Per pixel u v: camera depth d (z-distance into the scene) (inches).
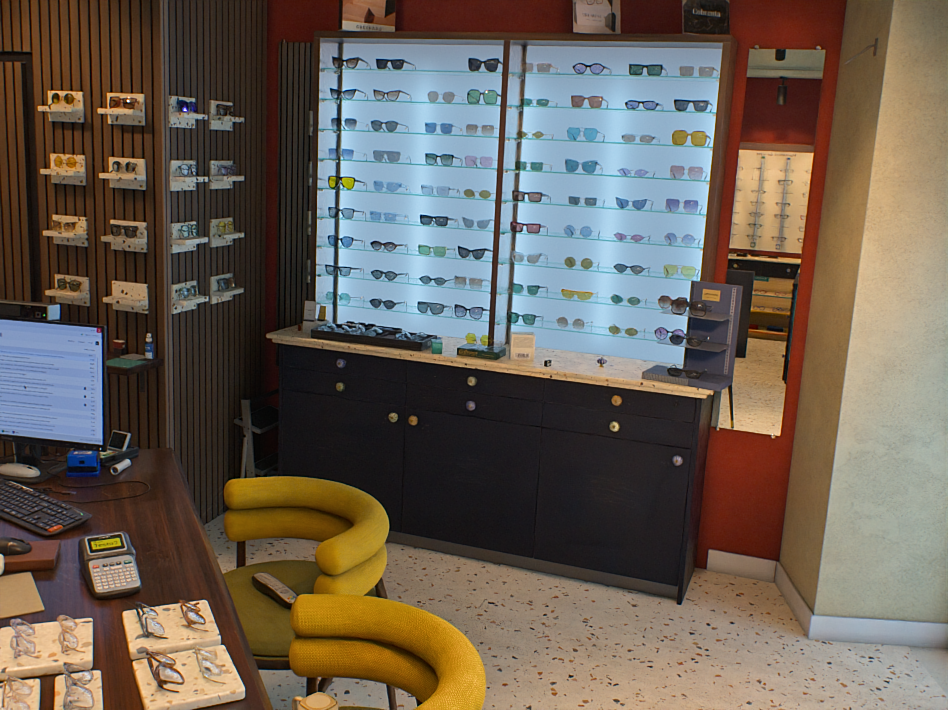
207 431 177.41
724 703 130.18
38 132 163.25
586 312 170.41
